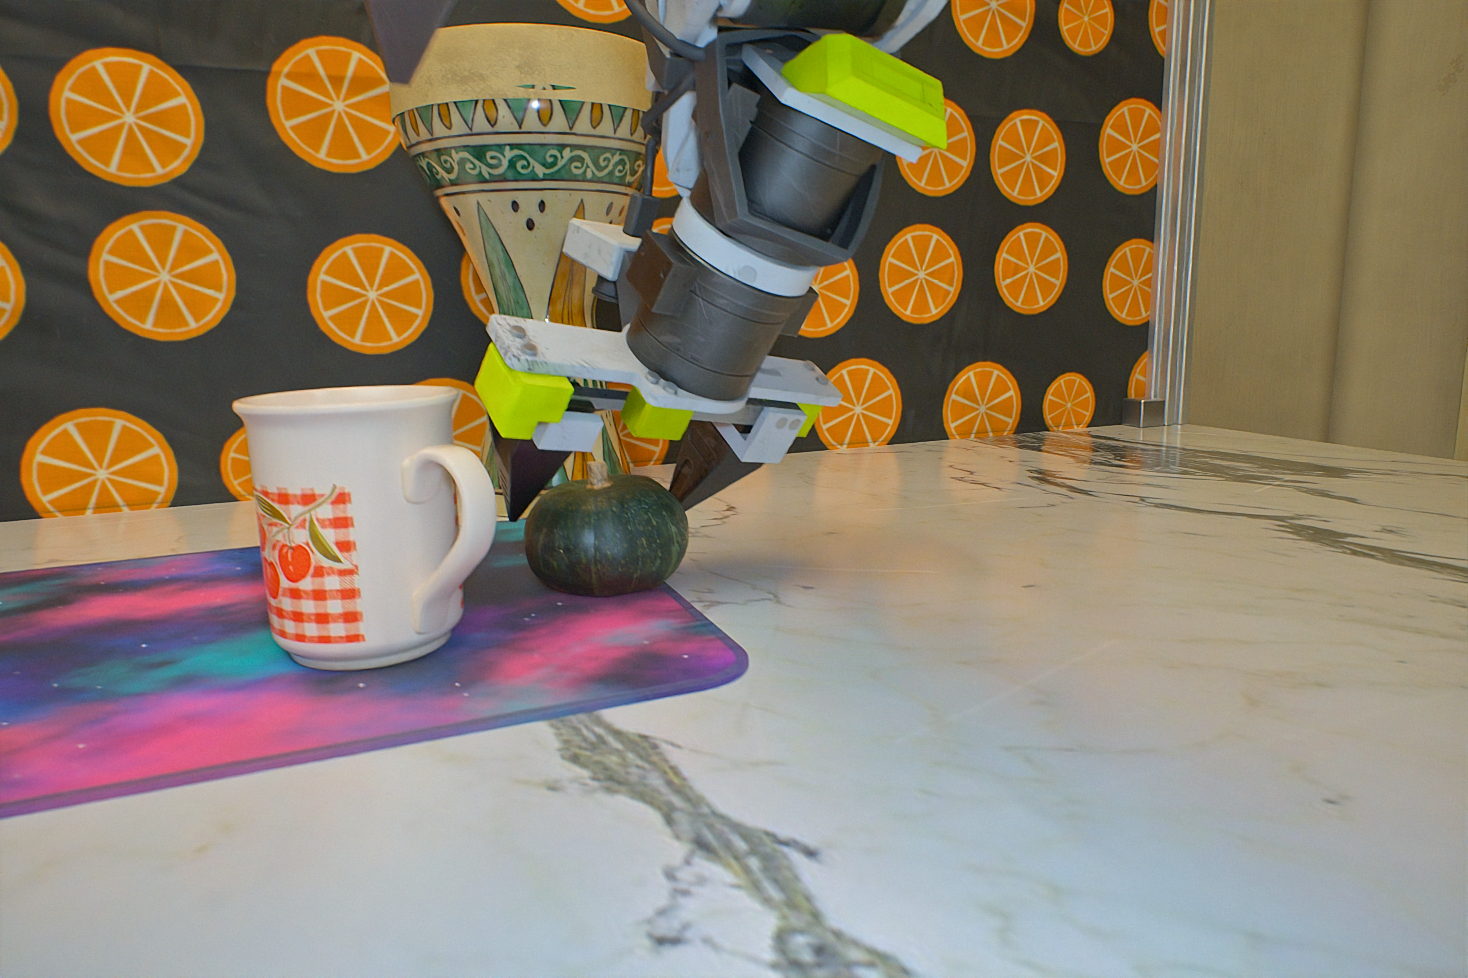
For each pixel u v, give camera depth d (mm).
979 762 268
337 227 654
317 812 249
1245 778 256
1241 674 325
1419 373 1638
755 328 349
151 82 600
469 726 292
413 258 675
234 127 621
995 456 777
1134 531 523
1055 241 882
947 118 819
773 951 192
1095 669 332
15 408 601
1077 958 188
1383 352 1691
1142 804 244
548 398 329
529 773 267
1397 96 1631
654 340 355
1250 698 306
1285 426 1752
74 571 478
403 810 249
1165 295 926
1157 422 929
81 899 214
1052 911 202
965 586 430
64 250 598
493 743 286
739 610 404
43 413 607
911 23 309
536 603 410
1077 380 919
